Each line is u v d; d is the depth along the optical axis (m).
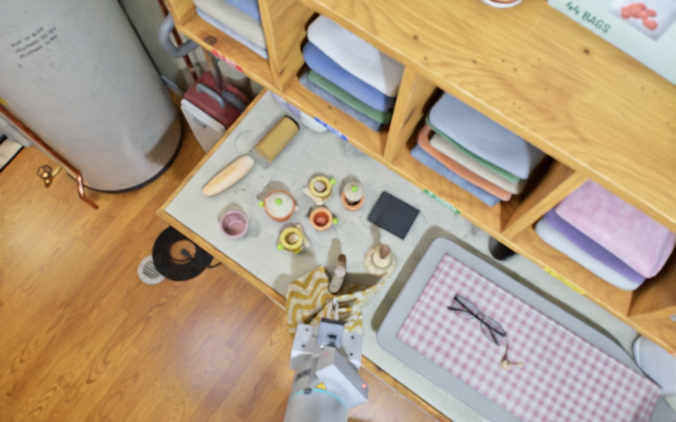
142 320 2.088
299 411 0.768
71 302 2.101
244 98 1.658
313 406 0.771
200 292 2.130
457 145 0.769
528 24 0.602
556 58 0.588
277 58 0.800
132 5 1.845
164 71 2.274
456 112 0.753
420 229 1.302
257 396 2.012
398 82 0.756
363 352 1.206
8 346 2.038
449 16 0.602
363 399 0.837
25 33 1.284
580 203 0.730
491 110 0.569
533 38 0.596
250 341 2.075
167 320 2.091
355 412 2.005
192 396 2.005
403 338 1.134
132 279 2.138
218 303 2.118
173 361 2.043
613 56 0.592
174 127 2.217
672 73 0.573
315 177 1.338
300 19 0.790
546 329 1.149
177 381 2.021
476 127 0.754
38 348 2.040
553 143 0.555
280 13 0.726
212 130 1.674
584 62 0.588
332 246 1.282
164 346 2.060
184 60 1.829
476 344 1.135
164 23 1.249
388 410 2.011
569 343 1.140
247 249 1.273
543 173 0.807
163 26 1.249
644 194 0.540
